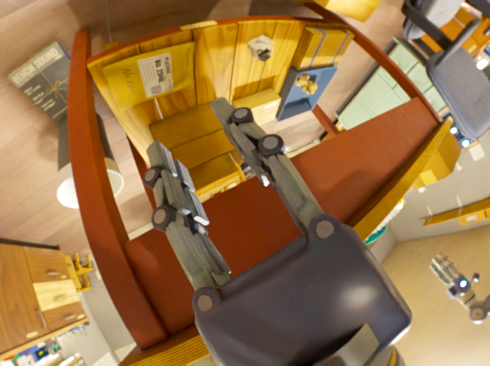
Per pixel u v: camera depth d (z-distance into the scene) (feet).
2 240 2.112
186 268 0.277
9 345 1.155
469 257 3.846
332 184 0.943
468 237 4.570
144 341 0.535
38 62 0.957
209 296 0.246
